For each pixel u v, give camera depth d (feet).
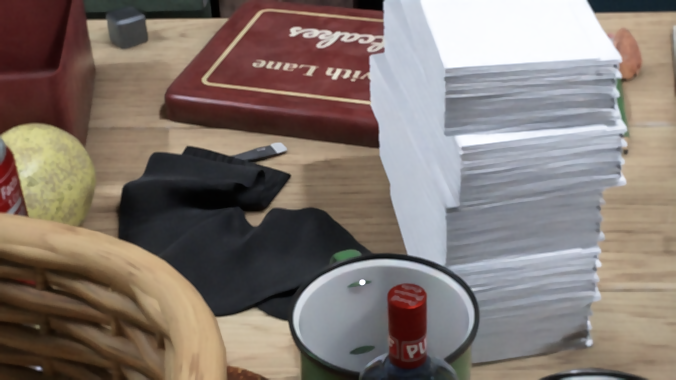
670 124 2.641
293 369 2.011
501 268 1.868
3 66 2.949
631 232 2.297
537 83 1.701
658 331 2.049
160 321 1.298
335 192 2.465
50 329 1.487
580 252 1.886
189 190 2.378
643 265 2.207
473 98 1.704
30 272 1.452
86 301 1.437
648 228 2.305
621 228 2.310
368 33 2.930
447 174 1.828
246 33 2.963
